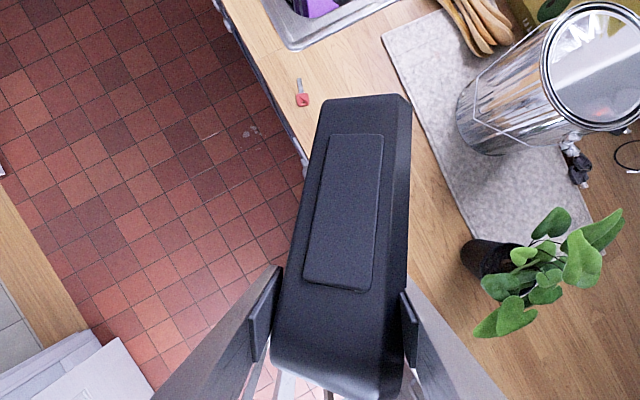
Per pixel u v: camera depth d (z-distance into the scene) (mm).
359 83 404
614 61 263
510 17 420
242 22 390
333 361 68
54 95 1206
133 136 1233
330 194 87
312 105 399
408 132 97
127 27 1226
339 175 89
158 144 1242
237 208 1272
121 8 1223
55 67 1205
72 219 1218
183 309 1261
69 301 1218
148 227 1243
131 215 1237
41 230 1208
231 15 389
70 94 1211
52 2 1200
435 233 415
